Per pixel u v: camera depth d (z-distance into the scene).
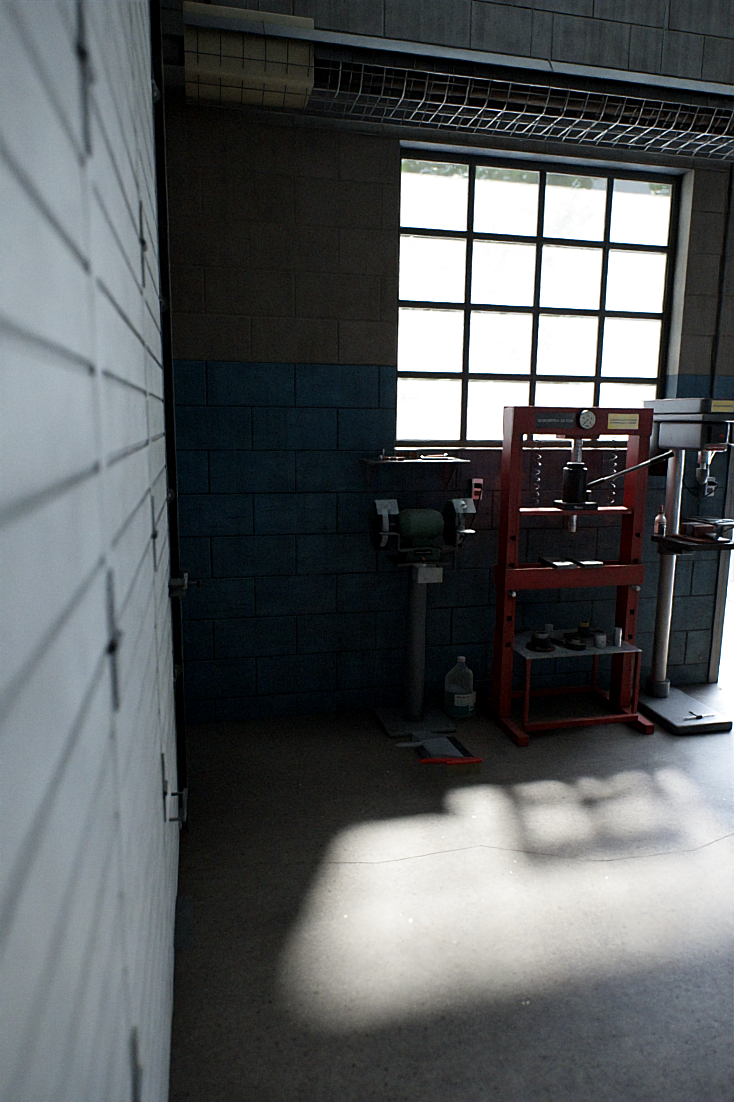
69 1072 0.540
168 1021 1.695
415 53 2.913
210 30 2.781
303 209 3.299
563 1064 1.715
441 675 3.853
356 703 3.770
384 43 2.904
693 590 4.122
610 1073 1.693
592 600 3.989
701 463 3.496
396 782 3.038
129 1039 0.917
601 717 3.531
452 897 2.311
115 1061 0.787
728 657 4.711
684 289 3.797
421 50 2.930
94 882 0.681
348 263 3.385
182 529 3.418
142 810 1.189
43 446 0.513
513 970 2.007
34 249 0.502
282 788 2.978
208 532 3.448
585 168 3.674
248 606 3.553
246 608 3.552
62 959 0.527
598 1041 1.780
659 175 3.769
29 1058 0.426
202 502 3.418
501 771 3.144
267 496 3.482
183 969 1.996
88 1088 0.630
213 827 2.689
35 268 0.503
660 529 3.634
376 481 3.593
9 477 0.419
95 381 0.778
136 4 1.600
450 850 2.563
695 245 3.767
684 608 4.129
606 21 3.471
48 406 0.534
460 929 2.166
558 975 1.991
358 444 3.540
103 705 0.774
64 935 0.537
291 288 3.345
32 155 0.504
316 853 2.536
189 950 2.068
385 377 3.515
